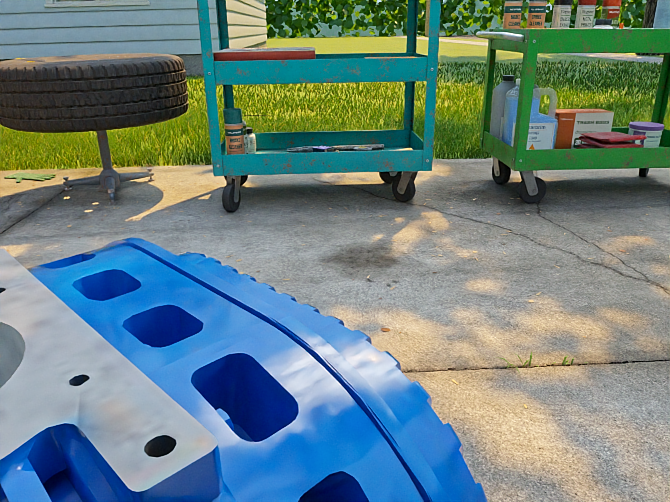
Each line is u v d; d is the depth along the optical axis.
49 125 1.785
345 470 0.310
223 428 0.306
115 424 0.282
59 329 0.374
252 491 0.284
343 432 0.326
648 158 1.895
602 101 4.439
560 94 4.688
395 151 1.877
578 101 4.589
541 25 2.011
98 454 0.266
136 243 0.538
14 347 0.388
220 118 3.634
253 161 1.868
